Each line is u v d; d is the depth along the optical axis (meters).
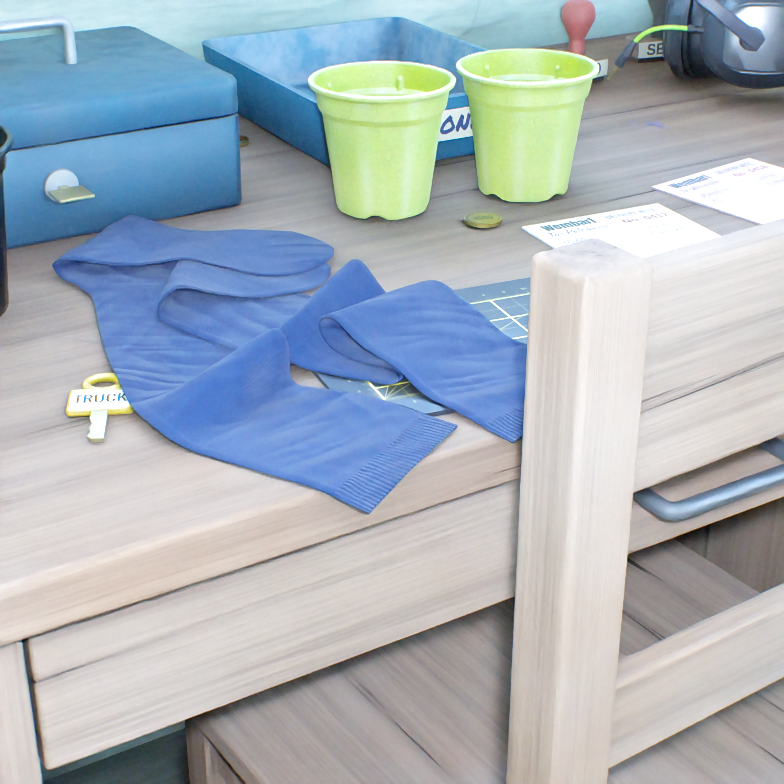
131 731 0.650
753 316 0.592
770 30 1.132
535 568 0.590
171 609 0.635
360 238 0.890
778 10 1.127
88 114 0.862
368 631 0.706
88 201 0.884
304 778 0.898
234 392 0.670
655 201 0.954
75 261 0.843
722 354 0.589
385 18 1.233
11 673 0.603
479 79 0.906
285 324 0.723
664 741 0.929
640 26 1.428
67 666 0.617
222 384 0.667
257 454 0.639
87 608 0.574
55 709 0.622
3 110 0.836
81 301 0.800
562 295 0.529
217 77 0.903
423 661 1.004
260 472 0.629
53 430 0.664
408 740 0.930
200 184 0.921
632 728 0.657
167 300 0.780
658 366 0.568
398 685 0.980
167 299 0.780
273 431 0.658
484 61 0.968
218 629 0.654
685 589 1.084
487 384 0.696
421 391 0.688
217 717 0.950
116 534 0.584
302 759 0.913
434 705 0.961
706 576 1.099
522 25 1.351
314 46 1.207
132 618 0.625
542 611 0.594
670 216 0.923
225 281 0.805
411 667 0.998
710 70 1.176
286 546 0.617
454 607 0.732
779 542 1.323
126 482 0.621
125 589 0.580
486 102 0.915
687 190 0.969
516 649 0.619
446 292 0.763
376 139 0.882
